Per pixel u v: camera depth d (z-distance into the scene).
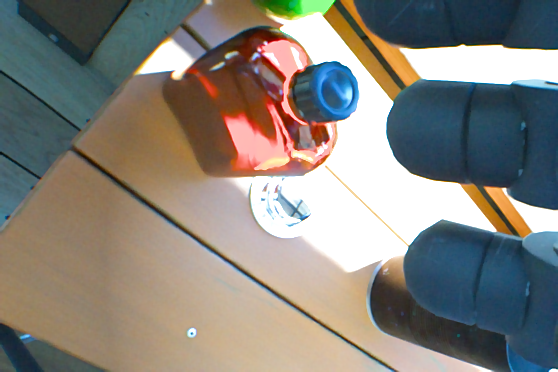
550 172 0.102
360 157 0.498
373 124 0.505
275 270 0.440
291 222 0.427
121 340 0.338
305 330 0.473
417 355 0.602
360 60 0.479
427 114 0.103
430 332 0.471
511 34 0.084
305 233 0.460
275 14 0.362
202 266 0.385
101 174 0.313
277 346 0.451
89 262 0.314
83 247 0.309
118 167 0.322
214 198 0.386
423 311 0.471
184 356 0.380
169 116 0.346
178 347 0.375
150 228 0.347
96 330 0.322
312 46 0.435
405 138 0.105
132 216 0.335
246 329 0.424
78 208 0.304
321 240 0.475
